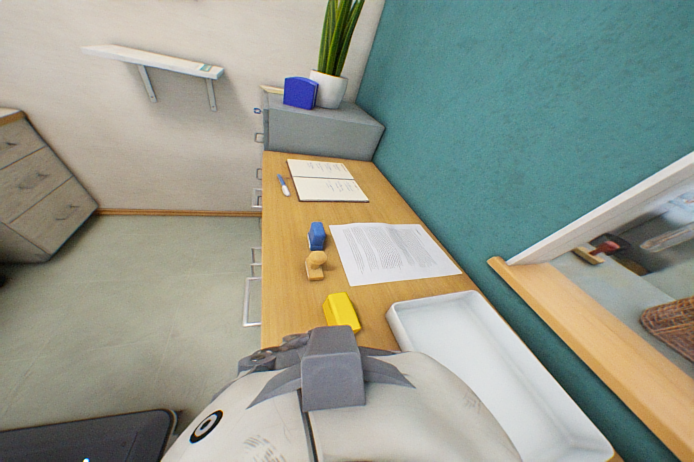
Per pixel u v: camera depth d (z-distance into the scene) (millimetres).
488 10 487
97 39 824
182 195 1465
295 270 436
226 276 1287
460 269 547
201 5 808
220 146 1249
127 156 1190
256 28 887
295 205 609
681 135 263
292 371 67
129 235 1365
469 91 533
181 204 1524
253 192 788
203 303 1138
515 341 372
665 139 273
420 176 702
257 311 1165
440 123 622
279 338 332
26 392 769
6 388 767
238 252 1442
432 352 363
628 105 301
